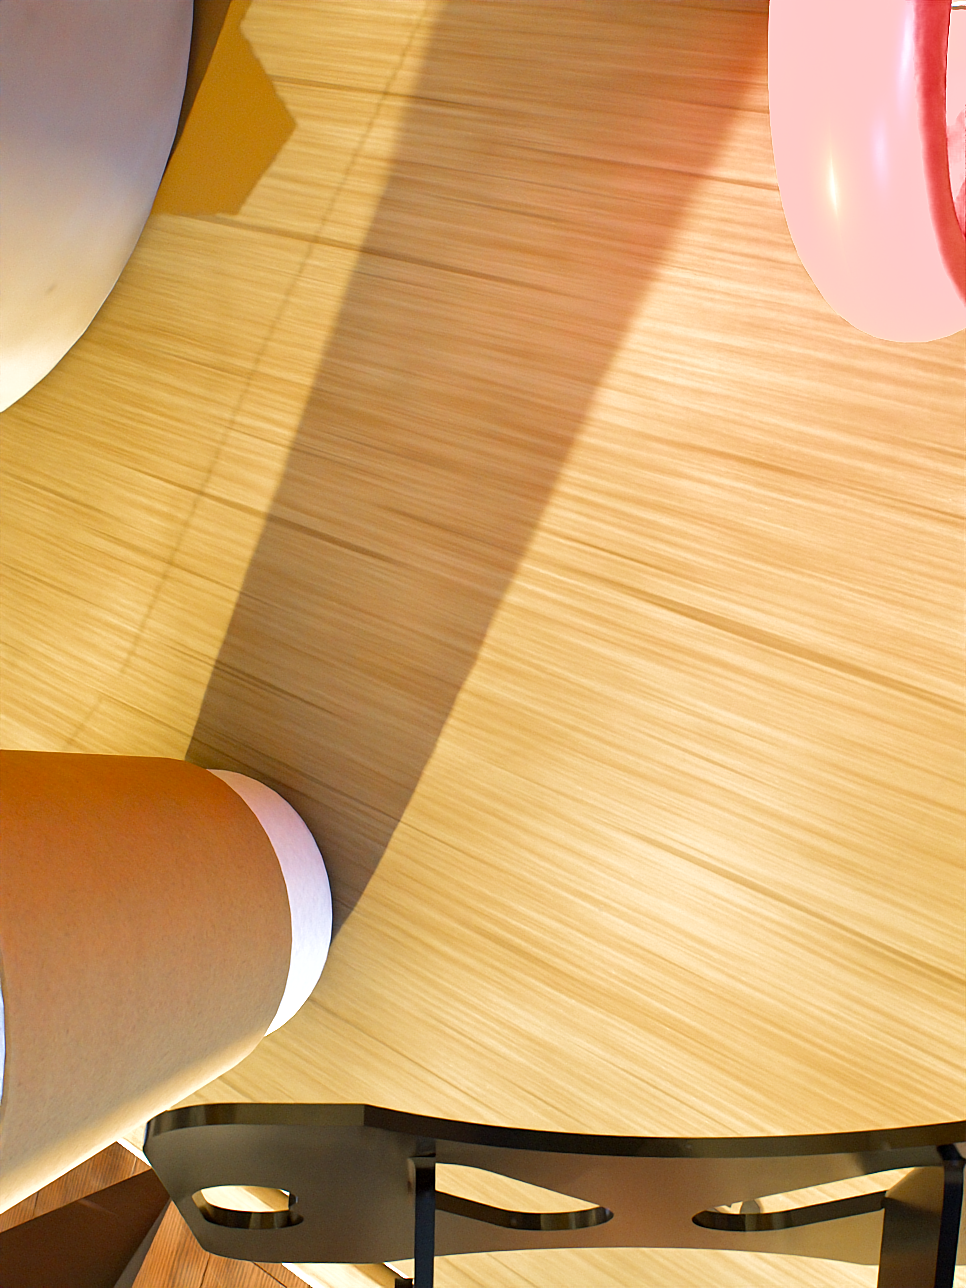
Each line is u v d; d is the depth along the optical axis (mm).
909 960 163
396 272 204
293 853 200
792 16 91
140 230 227
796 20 91
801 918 170
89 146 202
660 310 181
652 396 181
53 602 243
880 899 165
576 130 188
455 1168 197
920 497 163
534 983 190
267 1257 72
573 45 188
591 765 186
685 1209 63
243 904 182
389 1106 203
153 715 230
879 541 165
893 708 164
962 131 131
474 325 196
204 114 224
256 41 218
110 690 235
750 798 174
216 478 222
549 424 190
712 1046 176
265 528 217
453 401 198
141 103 210
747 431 174
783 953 171
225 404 221
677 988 179
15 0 177
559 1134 55
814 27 90
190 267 226
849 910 167
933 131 94
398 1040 203
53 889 151
